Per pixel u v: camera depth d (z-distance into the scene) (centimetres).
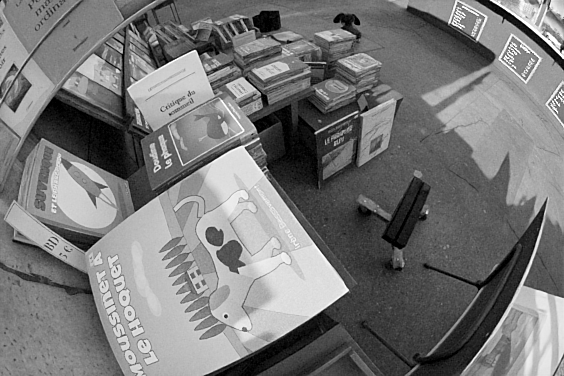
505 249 85.0
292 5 234.9
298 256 21.2
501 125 127.0
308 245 21.6
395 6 259.0
